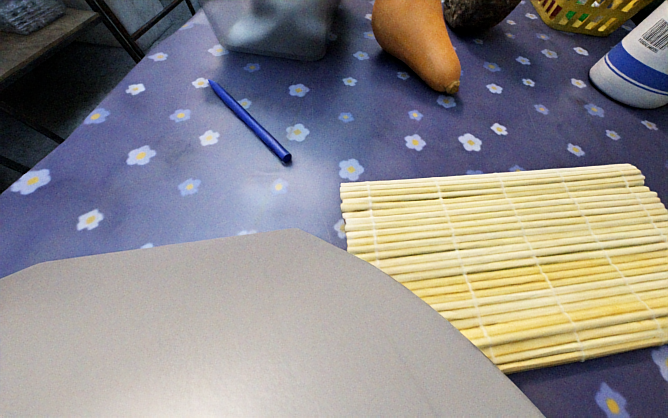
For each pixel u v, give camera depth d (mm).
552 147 184
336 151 165
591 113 211
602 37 295
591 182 156
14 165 870
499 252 127
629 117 213
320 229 134
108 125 160
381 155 166
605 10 269
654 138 200
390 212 133
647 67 197
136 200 134
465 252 125
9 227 121
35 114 1103
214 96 183
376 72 217
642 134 202
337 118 182
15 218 123
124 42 1194
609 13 271
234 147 159
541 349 104
